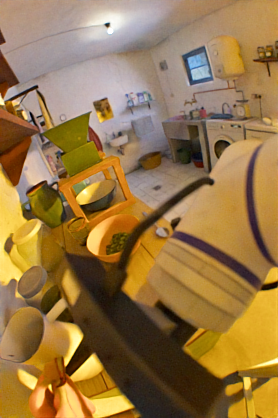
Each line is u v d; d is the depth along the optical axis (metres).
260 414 0.309
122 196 0.834
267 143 0.083
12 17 0.512
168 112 3.341
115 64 2.441
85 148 0.625
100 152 0.828
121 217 0.568
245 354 0.660
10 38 0.747
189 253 0.113
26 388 0.155
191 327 0.112
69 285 0.093
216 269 0.099
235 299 0.092
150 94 2.916
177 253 0.120
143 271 0.442
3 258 0.374
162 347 0.061
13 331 0.189
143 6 0.998
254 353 0.639
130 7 0.981
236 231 0.102
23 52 1.096
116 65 2.458
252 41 1.106
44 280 0.305
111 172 3.324
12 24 0.589
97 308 0.072
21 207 0.691
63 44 1.360
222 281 0.095
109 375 0.053
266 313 0.806
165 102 3.225
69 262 0.102
